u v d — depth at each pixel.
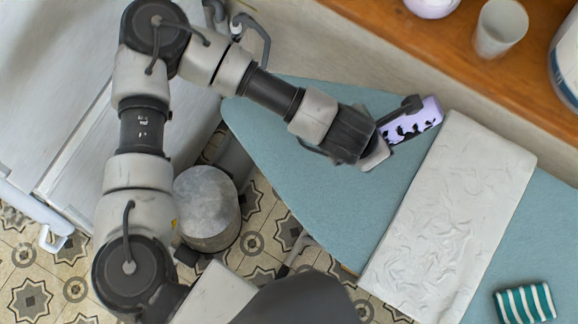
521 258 1.310
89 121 1.373
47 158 1.287
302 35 1.586
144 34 0.947
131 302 0.820
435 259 1.304
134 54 0.938
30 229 2.200
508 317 1.266
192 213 1.936
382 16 0.907
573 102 0.856
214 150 2.279
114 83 0.942
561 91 0.865
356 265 1.302
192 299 0.783
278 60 1.787
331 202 1.334
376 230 1.320
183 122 1.928
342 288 0.629
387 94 1.396
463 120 1.378
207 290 0.786
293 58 1.724
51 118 1.225
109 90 1.386
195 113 1.988
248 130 1.371
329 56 1.600
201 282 0.788
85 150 1.424
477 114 1.442
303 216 1.326
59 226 1.714
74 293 2.148
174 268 0.860
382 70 1.512
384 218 1.327
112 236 0.853
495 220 1.326
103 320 2.127
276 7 1.539
